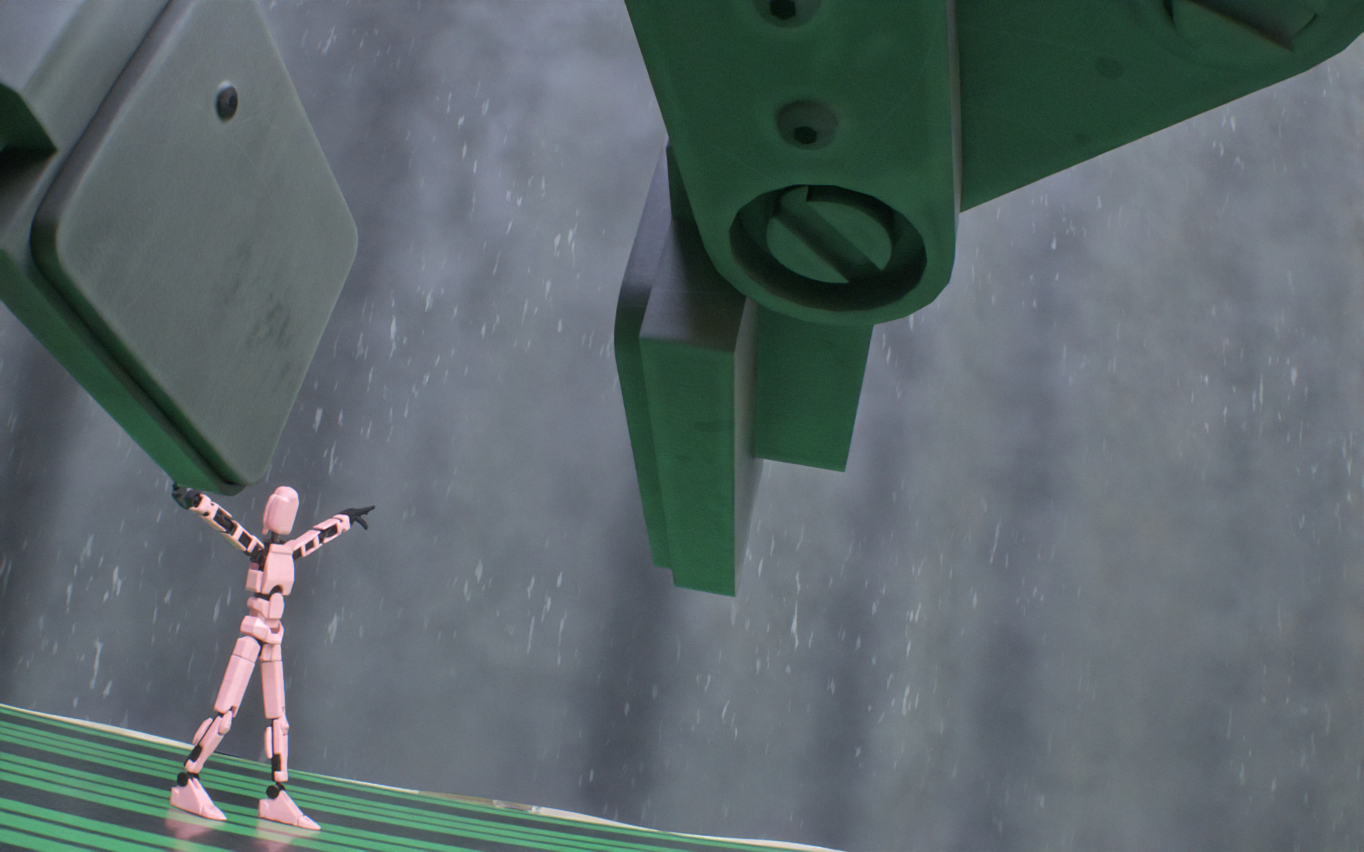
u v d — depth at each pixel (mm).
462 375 678
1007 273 779
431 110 704
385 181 693
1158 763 726
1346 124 839
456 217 695
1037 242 782
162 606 635
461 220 696
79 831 329
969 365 751
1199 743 731
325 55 719
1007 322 771
